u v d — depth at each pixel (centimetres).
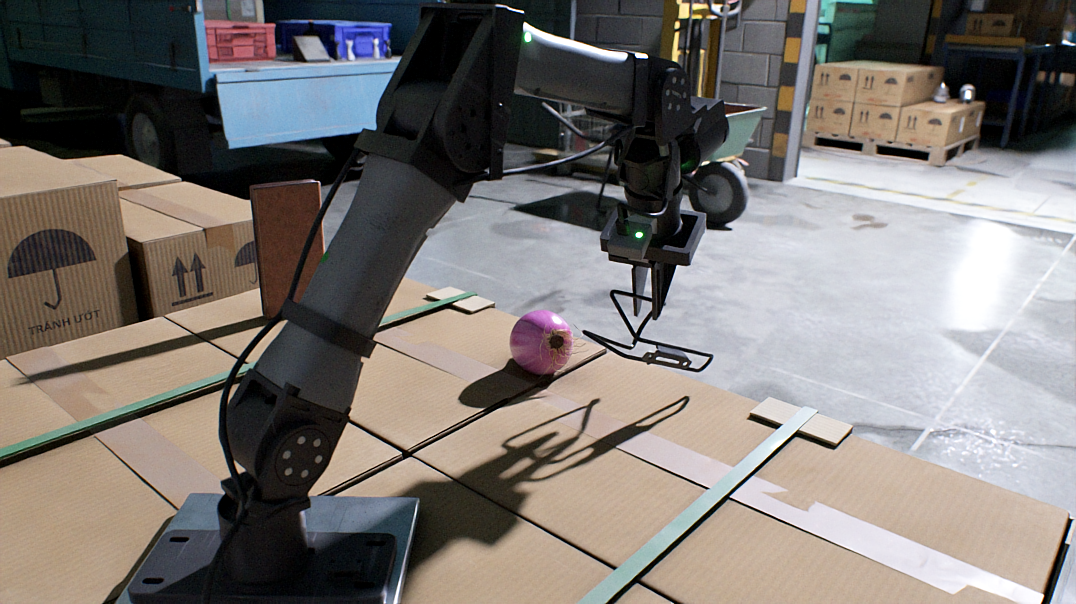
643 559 63.9
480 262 346.0
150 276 123.2
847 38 1117.4
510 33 57.0
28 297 111.0
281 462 53.5
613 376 97.0
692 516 69.4
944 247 387.6
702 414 88.4
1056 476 195.9
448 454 79.2
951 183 536.1
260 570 56.3
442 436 83.5
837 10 1065.7
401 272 58.1
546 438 82.6
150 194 149.8
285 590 56.8
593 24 586.1
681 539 67.6
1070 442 211.9
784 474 77.2
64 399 87.5
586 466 77.9
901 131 590.2
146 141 447.3
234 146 385.5
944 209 463.3
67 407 85.8
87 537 65.5
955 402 232.5
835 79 612.7
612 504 72.1
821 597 61.1
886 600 60.9
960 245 391.8
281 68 405.1
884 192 502.8
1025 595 61.6
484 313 115.2
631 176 79.8
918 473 78.0
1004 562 65.6
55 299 113.9
